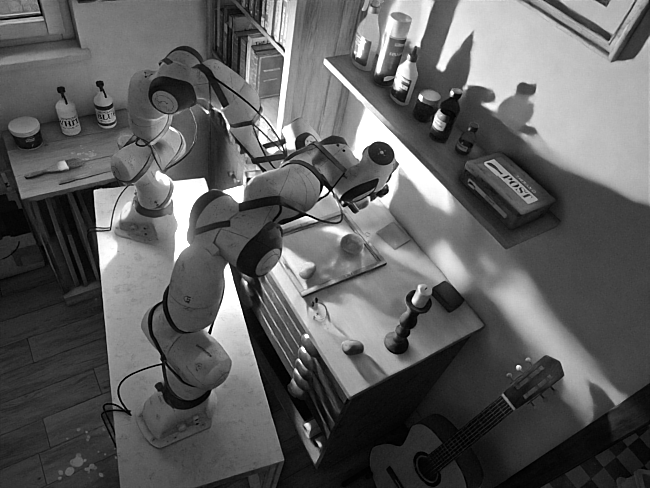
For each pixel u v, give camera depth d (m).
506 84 1.267
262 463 1.339
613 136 1.073
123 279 1.643
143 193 1.619
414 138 1.376
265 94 1.997
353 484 2.052
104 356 2.232
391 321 1.548
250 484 1.861
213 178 2.727
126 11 1.964
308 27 1.564
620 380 1.241
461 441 1.561
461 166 1.328
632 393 1.222
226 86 1.255
